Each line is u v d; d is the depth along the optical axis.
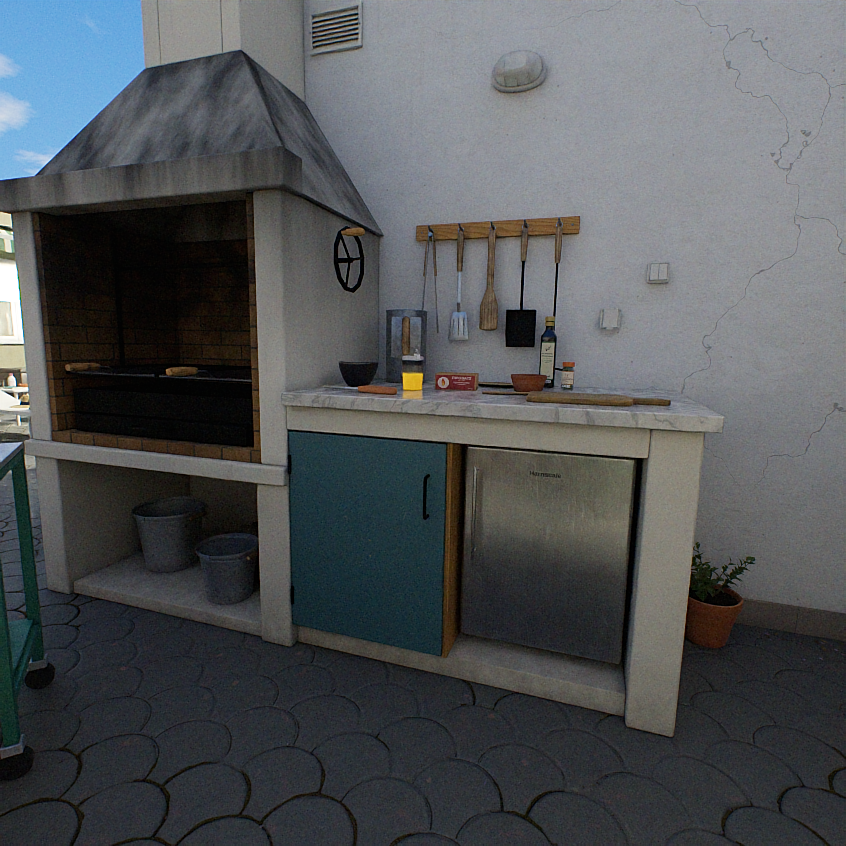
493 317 1.983
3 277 7.627
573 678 1.462
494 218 1.995
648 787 1.187
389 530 1.523
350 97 2.113
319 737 1.319
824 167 1.643
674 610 1.289
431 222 2.076
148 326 2.281
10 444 1.365
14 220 1.835
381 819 1.095
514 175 1.949
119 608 1.930
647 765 1.250
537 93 1.884
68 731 1.323
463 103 1.973
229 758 1.248
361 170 2.141
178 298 2.421
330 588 1.620
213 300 2.359
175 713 1.394
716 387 1.828
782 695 1.513
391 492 1.504
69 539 2.007
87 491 2.066
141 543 2.124
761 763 1.262
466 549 1.561
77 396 1.937
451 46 1.958
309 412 1.551
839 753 1.298
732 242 1.752
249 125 1.601
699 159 1.750
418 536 1.495
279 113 1.778
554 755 1.275
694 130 1.743
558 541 1.466
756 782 1.206
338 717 1.391
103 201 1.667
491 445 1.384
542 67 1.839
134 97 1.861
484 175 1.984
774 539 1.836
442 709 1.429
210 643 1.718
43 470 1.967
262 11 1.877
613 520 1.409
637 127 1.796
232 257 2.295
